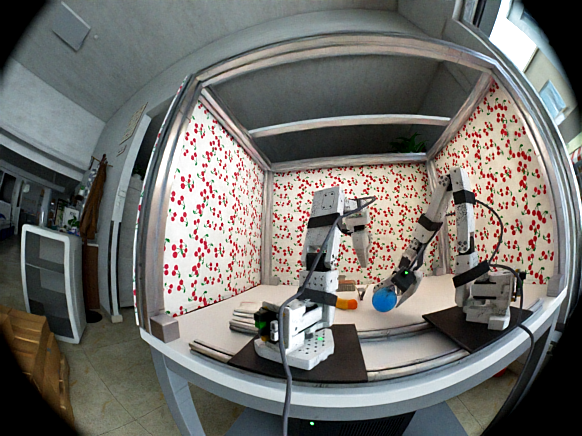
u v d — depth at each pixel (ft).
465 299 0.475
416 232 0.881
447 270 1.660
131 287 4.960
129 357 1.973
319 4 3.804
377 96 4.921
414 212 2.164
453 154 1.566
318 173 2.754
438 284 1.353
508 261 0.612
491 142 0.832
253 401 0.411
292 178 2.851
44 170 5.554
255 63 1.009
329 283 0.702
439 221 0.808
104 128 8.362
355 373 0.377
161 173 0.857
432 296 1.081
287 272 2.483
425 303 0.987
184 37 4.807
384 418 0.547
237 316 1.136
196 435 0.366
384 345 0.607
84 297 2.895
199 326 0.865
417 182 2.238
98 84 5.167
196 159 1.351
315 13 4.076
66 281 1.602
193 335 0.733
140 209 0.809
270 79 4.664
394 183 2.362
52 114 3.551
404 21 2.917
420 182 2.225
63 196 13.773
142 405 0.856
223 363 0.506
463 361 0.226
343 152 8.935
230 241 1.784
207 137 1.497
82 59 2.917
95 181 3.439
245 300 1.500
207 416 1.210
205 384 0.477
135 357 2.088
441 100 3.430
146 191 0.828
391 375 0.331
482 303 0.376
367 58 3.542
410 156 2.263
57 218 7.618
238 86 4.878
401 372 0.323
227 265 1.680
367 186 2.483
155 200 0.812
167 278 0.951
